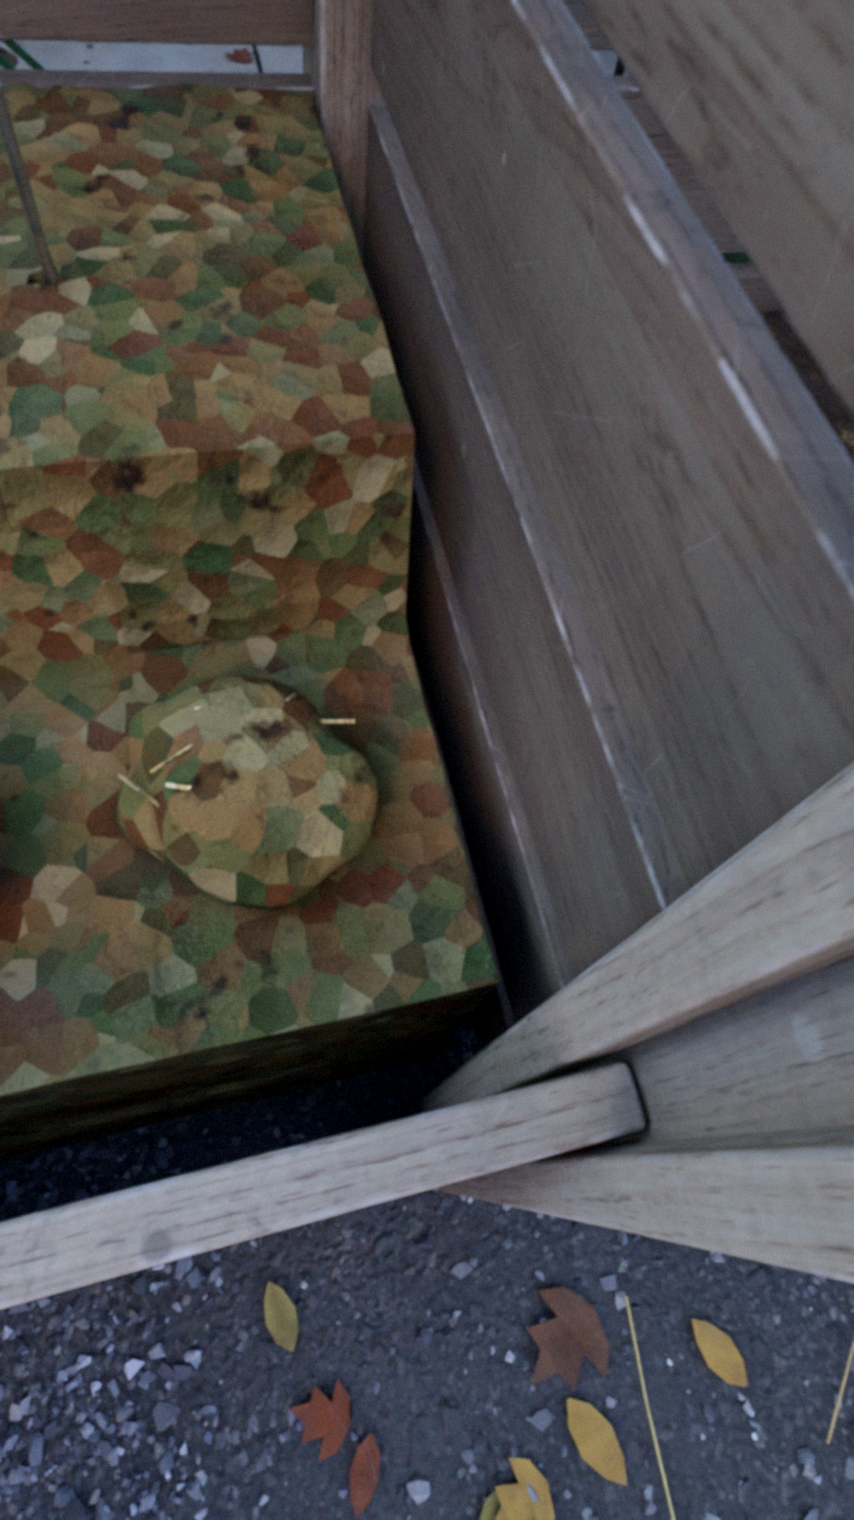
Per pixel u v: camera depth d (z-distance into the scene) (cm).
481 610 50.6
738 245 78.9
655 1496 62.1
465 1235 68.8
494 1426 63.0
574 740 38.8
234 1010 41.8
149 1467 59.8
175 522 44.0
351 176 62.8
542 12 32.6
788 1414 65.4
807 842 13.7
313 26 56.1
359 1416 62.4
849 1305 69.4
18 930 42.6
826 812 13.1
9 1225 24.2
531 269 35.2
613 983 23.2
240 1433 61.2
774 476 21.8
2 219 48.2
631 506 29.8
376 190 60.4
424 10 43.7
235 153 54.1
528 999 53.7
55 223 48.7
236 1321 64.4
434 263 50.8
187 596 48.0
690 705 27.9
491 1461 62.0
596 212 29.0
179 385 42.8
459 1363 64.6
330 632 52.8
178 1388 62.1
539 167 32.9
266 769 41.1
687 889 32.8
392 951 44.3
